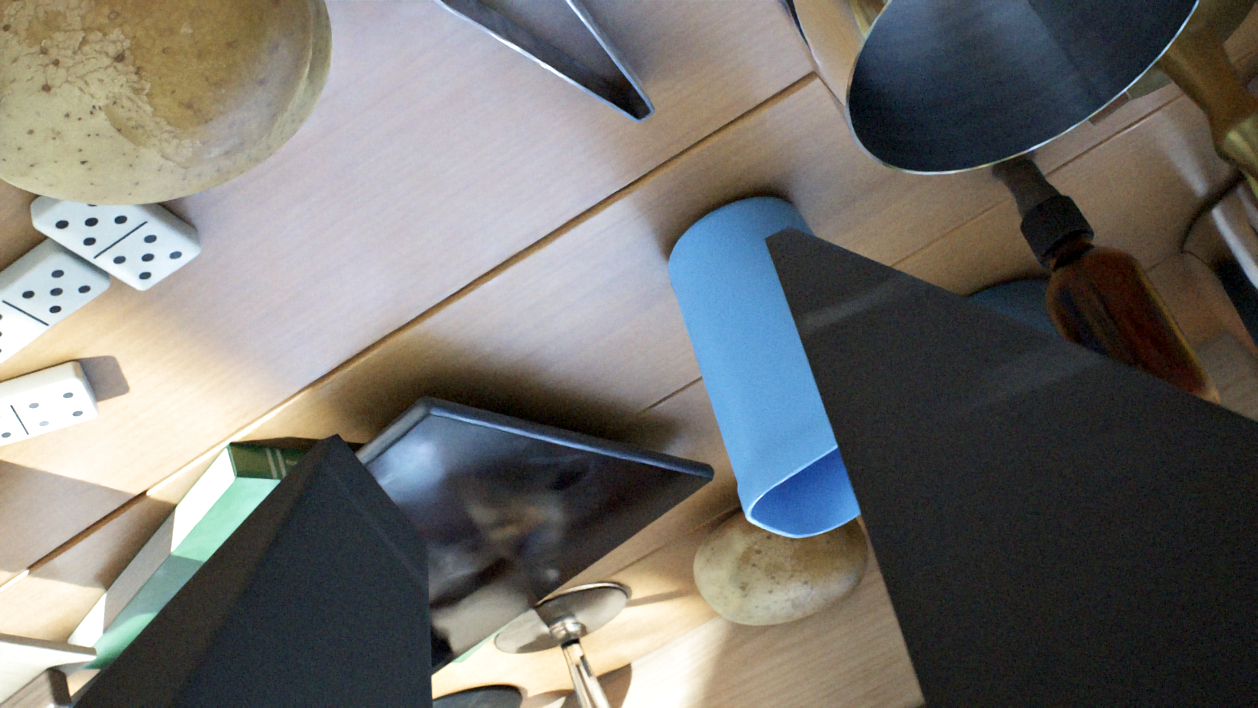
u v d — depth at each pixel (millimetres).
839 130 482
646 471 594
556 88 413
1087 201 589
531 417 569
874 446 55
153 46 272
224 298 436
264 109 290
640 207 477
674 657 860
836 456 500
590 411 582
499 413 557
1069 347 54
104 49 271
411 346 496
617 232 485
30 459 467
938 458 52
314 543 81
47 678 490
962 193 546
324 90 379
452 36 380
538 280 491
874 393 59
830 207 520
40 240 384
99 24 270
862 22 273
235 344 458
